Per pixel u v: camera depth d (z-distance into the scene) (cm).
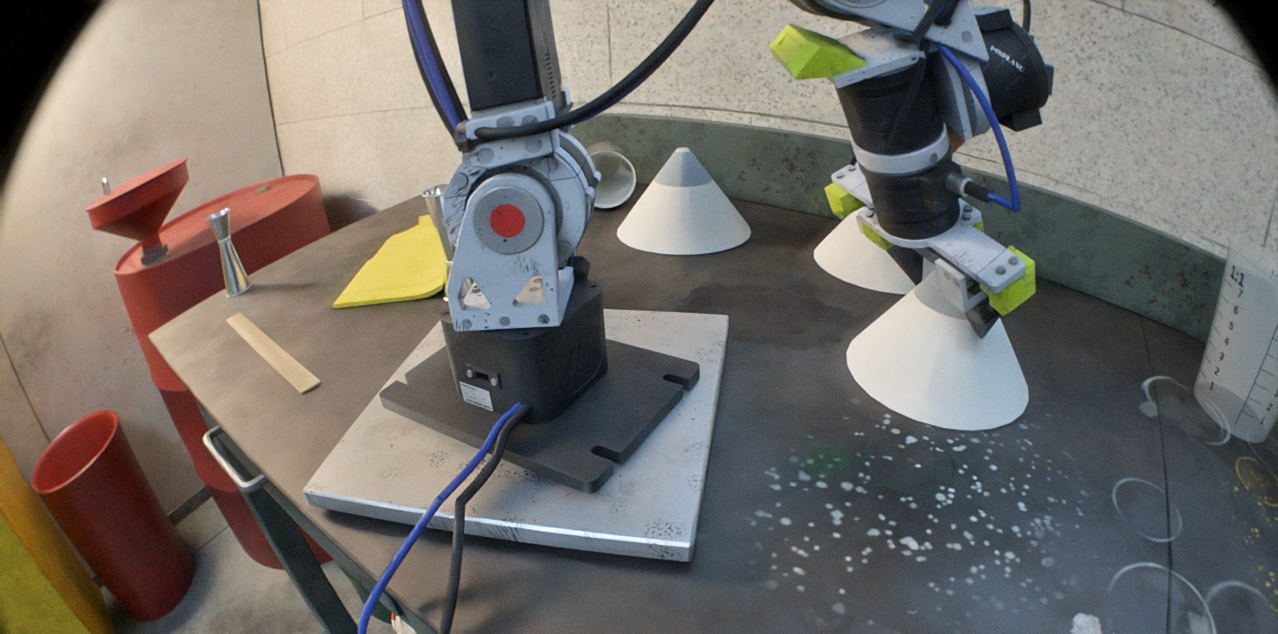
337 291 61.1
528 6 24.0
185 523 154.1
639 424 36.1
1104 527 30.9
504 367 34.6
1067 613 26.5
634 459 35.1
